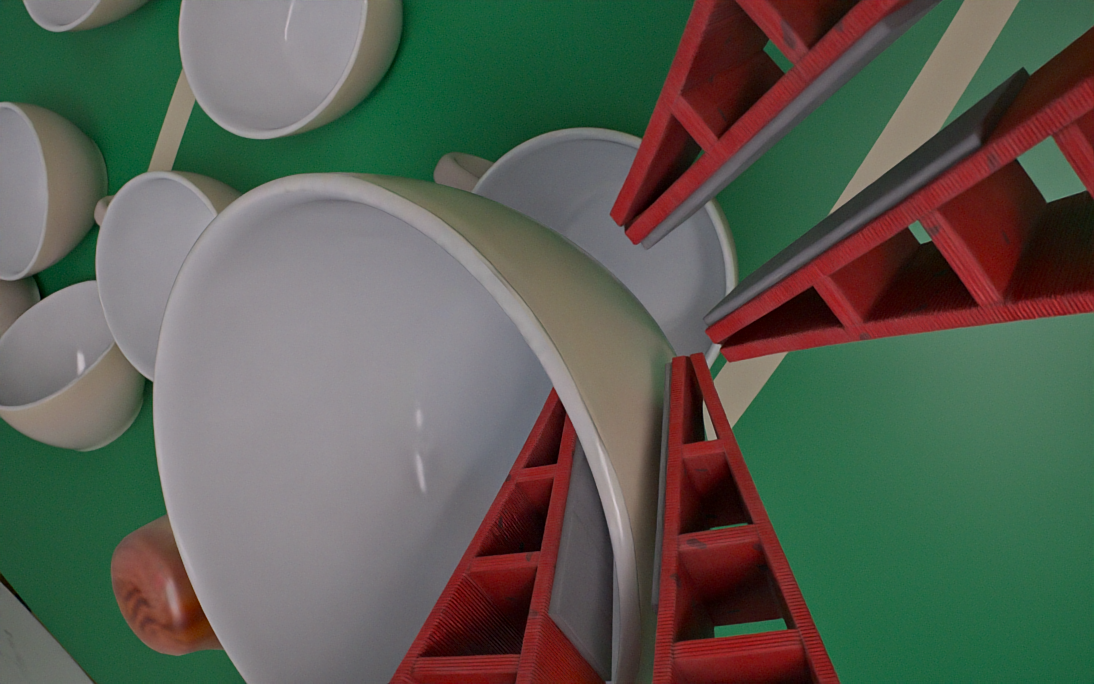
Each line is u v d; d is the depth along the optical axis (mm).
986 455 319
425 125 384
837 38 51
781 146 326
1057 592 316
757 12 54
